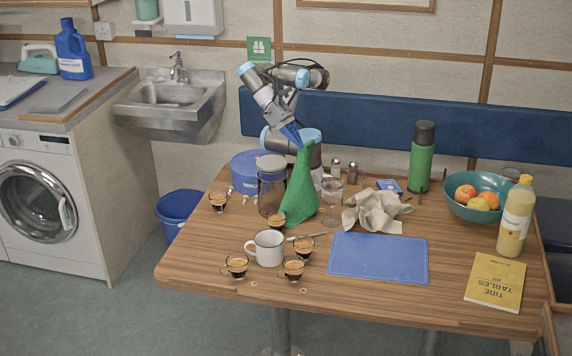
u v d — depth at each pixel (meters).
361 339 2.278
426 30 2.197
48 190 2.332
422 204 1.845
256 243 1.558
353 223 1.710
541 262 1.560
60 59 2.466
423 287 1.493
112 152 2.466
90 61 2.485
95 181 2.350
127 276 2.661
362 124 2.432
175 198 2.856
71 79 2.501
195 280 1.521
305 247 1.591
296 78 1.695
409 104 2.328
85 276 2.636
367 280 1.526
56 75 2.570
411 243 1.654
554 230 2.125
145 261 2.760
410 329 2.316
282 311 1.984
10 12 2.639
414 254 1.608
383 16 2.213
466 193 1.742
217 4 2.287
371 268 1.561
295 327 2.350
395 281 1.510
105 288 2.587
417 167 1.841
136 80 2.610
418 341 2.255
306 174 1.721
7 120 2.148
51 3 2.211
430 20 2.172
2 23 2.684
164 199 2.810
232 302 2.494
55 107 2.166
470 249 1.628
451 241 1.665
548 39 2.087
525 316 1.377
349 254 1.619
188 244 1.690
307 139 1.843
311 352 2.226
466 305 1.425
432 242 1.664
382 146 2.463
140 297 2.531
